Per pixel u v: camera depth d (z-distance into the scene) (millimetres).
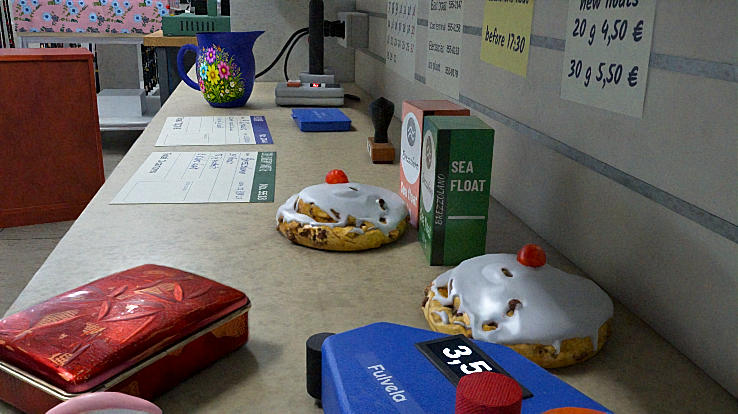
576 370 352
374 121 783
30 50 3217
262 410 312
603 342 364
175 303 335
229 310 346
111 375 286
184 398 319
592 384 339
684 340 368
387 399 260
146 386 306
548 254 512
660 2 381
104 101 4674
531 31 555
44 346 294
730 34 326
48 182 3199
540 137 542
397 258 497
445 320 368
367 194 529
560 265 491
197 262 481
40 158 3154
